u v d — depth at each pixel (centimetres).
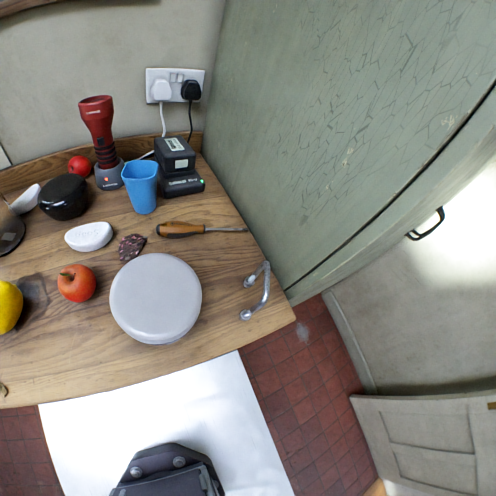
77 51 19.6
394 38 5.6
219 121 38.9
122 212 37.2
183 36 24.4
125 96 32.7
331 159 18.4
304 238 26.8
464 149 5.6
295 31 13.2
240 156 36.1
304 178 23.4
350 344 115.8
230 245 37.0
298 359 112.2
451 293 49.1
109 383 22.0
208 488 17.7
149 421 32.9
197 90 34.5
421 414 48.6
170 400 36.2
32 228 31.7
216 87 34.7
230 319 29.7
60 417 28.7
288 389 101.5
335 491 62.6
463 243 41.4
